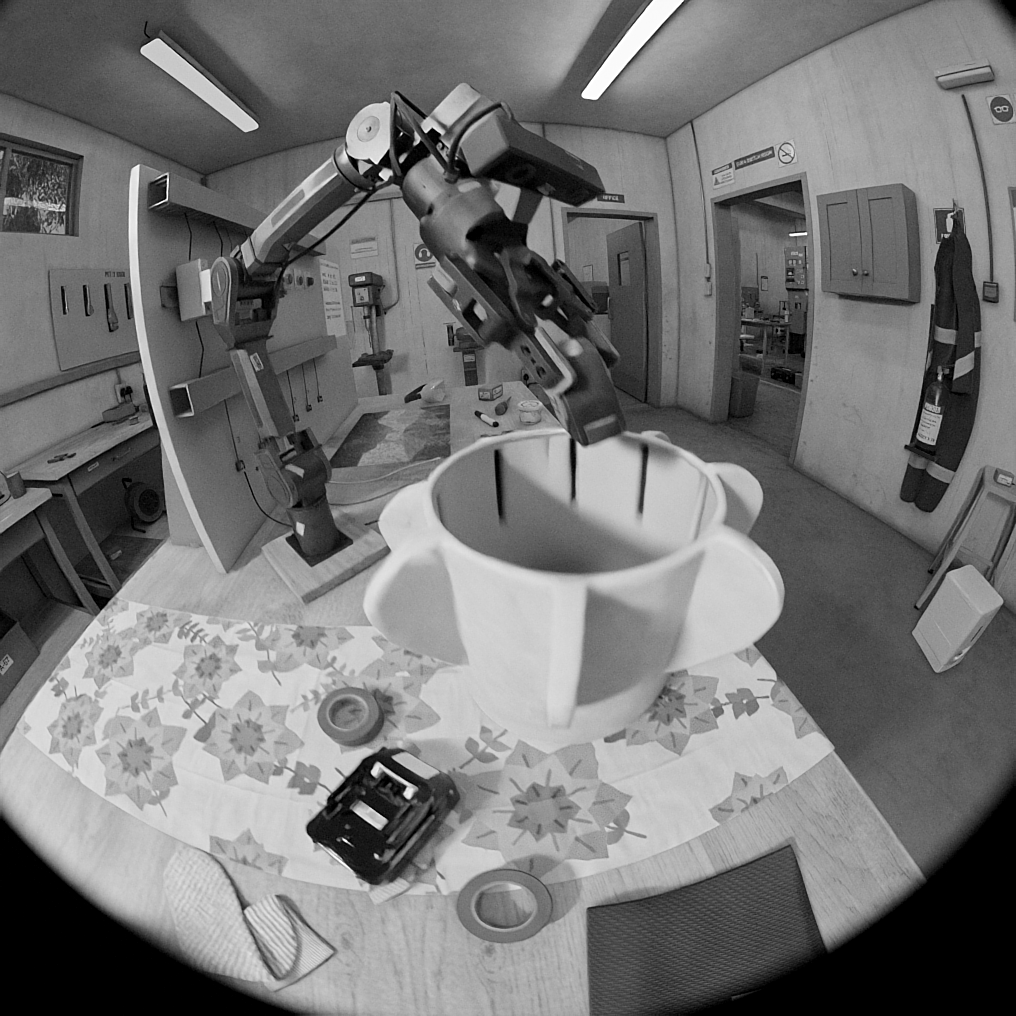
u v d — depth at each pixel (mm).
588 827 135
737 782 136
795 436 2064
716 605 164
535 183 202
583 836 128
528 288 217
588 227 5387
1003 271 429
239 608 362
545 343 206
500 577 166
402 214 2850
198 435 422
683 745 188
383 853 102
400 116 237
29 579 630
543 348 206
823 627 877
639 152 2908
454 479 305
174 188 299
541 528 389
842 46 742
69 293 1100
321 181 282
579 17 1252
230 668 266
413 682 287
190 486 386
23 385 801
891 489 1238
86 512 1179
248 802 127
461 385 3352
